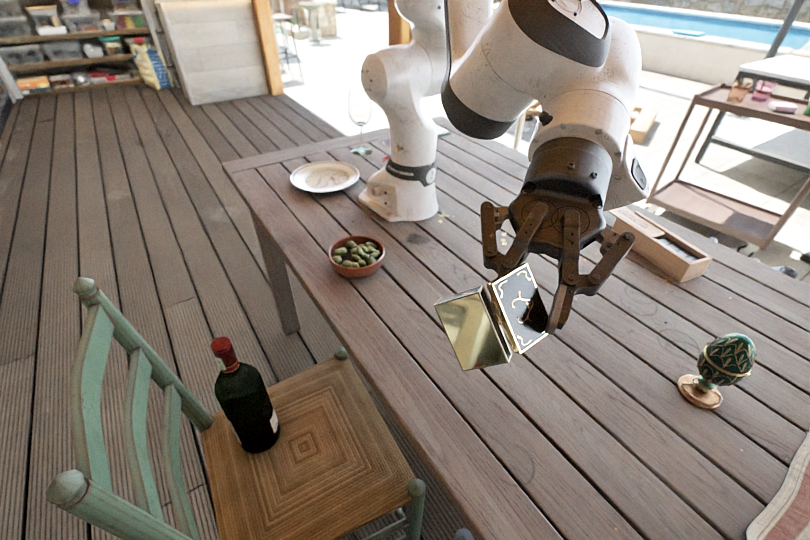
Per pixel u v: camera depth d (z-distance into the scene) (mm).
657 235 881
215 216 2397
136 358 664
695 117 4008
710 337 709
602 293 797
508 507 486
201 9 3683
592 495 499
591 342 696
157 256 2083
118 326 642
